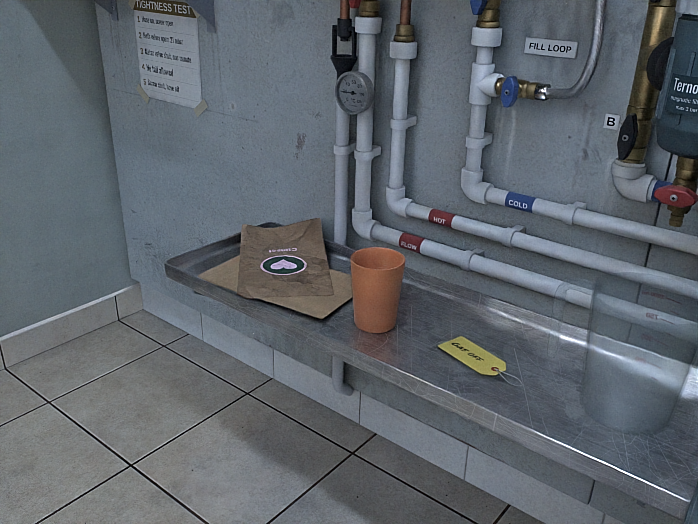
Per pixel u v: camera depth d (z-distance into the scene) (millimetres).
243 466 1256
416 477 1240
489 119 933
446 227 1039
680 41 604
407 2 912
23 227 1473
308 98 1135
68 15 1417
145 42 1366
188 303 1585
